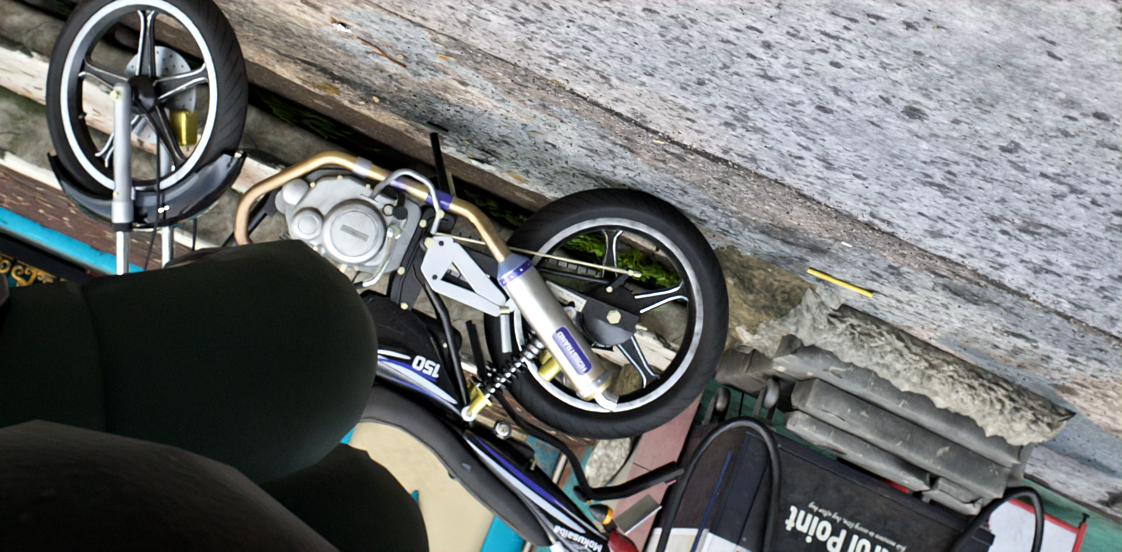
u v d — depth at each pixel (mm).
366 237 5891
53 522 63
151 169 7218
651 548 7121
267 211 5967
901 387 6583
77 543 62
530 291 5895
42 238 8136
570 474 8080
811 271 6210
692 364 6126
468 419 5933
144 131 6048
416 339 5936
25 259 8194
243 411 136
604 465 7283
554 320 5896
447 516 8255
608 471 7275
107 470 65
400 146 6773
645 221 6122
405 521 152
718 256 6456
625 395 6120
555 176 6394
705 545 6643
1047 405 6518
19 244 8199
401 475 8240
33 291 133
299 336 137
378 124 6626
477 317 7394
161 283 136
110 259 8180
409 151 6790
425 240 5968
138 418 133
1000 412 6498
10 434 68
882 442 6652
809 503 6737
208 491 67
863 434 6647
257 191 5916
